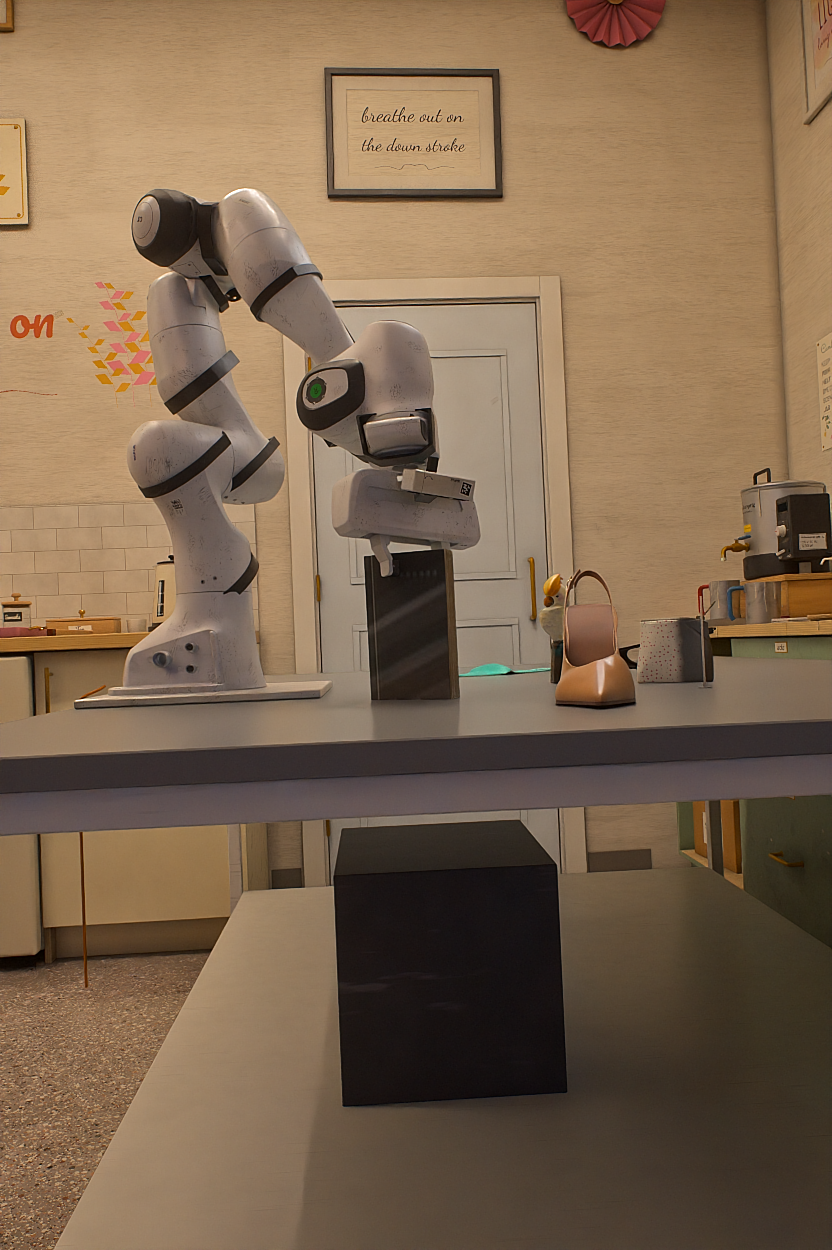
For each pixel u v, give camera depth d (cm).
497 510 328.9
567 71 333.5
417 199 329.4
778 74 330.2
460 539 116.8
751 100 337.1
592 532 330.2
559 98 333.1
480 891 128.7
